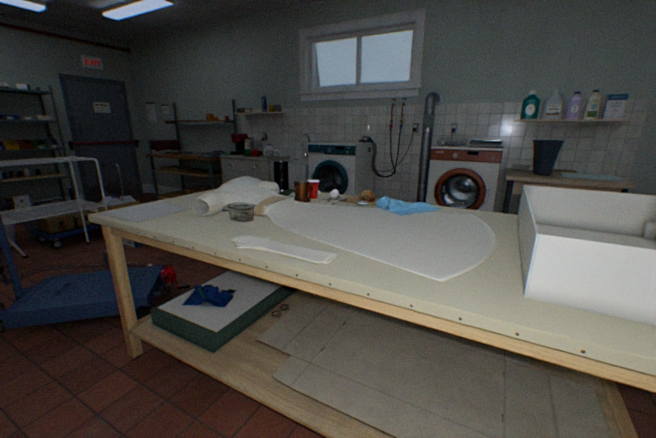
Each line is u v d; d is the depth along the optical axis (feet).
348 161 11.190
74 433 4.442
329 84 13.448
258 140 15.591
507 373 4.695
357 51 12.433
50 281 7.598
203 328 5.247
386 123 12.327
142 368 5.665
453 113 11.096
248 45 14.549
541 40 9.470
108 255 5.341
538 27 9.429
